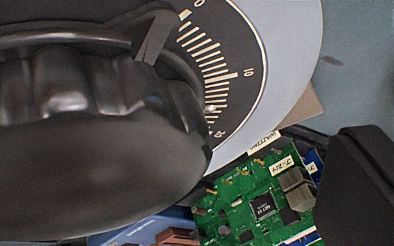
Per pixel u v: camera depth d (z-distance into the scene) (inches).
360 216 3.12
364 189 3.00
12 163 4.74
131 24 5.20
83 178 5.15
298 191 14.94
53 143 4.67
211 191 18.17
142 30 5.29
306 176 15.62
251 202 16.75
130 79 5.03
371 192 2.92
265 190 16.62
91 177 5.17
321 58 14.24
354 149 3.14
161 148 5.23
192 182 6.16
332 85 15.57
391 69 15.63
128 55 5.32
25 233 6.01
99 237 19.63
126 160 5.15
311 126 17.43
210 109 7.19
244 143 8.32
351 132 3.23
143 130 4.94
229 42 6.13
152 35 5.24
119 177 5.34
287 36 6.29
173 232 19.29
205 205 18.43
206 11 5.60
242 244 16.28
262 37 6.19
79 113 4.57
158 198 6.11
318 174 17.00
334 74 15.08
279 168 16.58
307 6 6.02
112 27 5.19
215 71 6.54
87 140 4.76
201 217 18.31
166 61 5.71
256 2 5.66
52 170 4.92
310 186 15.02
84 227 6.22
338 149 3.28
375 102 17.13
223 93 6.99
